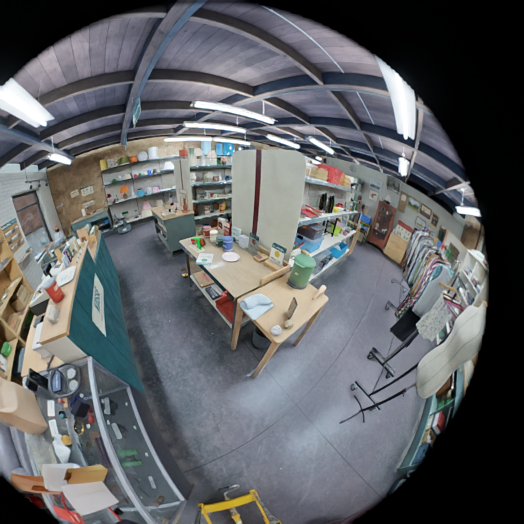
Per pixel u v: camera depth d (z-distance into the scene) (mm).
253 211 1603
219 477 625
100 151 3352
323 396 1055
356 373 1114
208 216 3191
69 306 640
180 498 323
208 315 1999
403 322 877
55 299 640
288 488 411
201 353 1605
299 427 885
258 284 1277
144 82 753
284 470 582
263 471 622
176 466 654
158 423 1031
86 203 4096
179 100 1663
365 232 3148
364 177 2929
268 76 775
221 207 3274
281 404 1103
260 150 1137
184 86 1177
